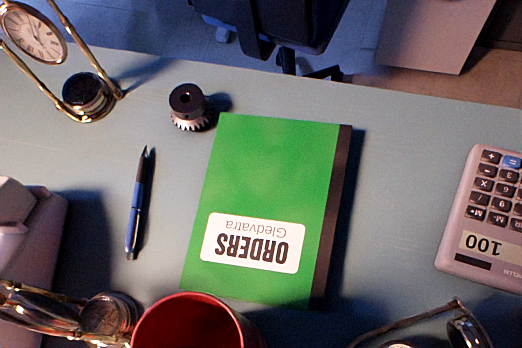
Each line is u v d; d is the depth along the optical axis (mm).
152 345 203
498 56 1308
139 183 299
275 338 274
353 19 1393
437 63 1247
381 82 1330
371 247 281
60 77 339
